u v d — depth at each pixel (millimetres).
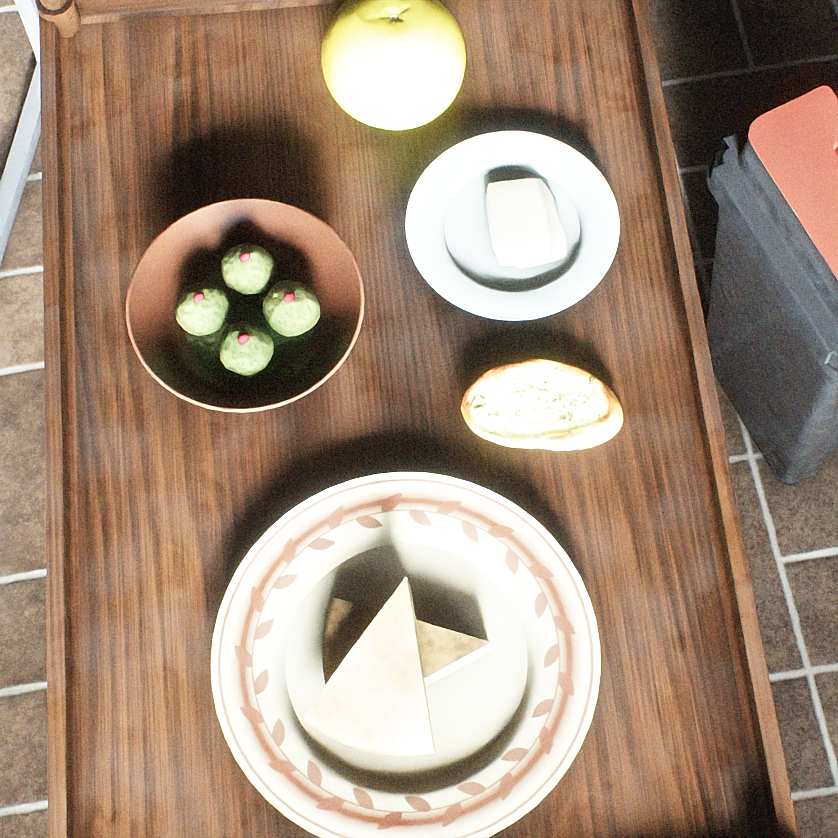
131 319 1193
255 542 1175
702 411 1193
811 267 1605
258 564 1148
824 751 1889
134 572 1167
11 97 2231
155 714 1128
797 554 1979
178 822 1100
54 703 1109
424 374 1225
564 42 1337
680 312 1238
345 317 1205
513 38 1339
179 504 1186
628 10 1343
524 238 1243
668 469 1195
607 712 1127
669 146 1274
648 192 1284
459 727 1116
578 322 1241
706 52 2255
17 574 1974
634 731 1122
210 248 1238
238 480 1193
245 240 1242
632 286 1252
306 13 1349
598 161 1295
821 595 1960
